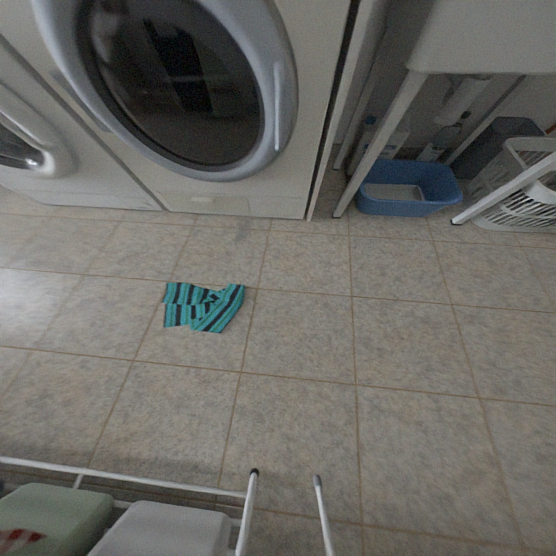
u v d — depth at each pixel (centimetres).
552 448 47.5
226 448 48.7
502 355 57.5
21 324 64.4
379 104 79.8
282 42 31.9
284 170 57.0
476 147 81.0
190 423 51.2
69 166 59.7
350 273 71.3
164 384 55.5
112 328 63.3
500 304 64.7
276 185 63.4
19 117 44.6
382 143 49.4
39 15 28.6
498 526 41.8
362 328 61.8
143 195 75.3
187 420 51.5
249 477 46.1
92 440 49.9
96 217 86.6
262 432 50.0
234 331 62.1
